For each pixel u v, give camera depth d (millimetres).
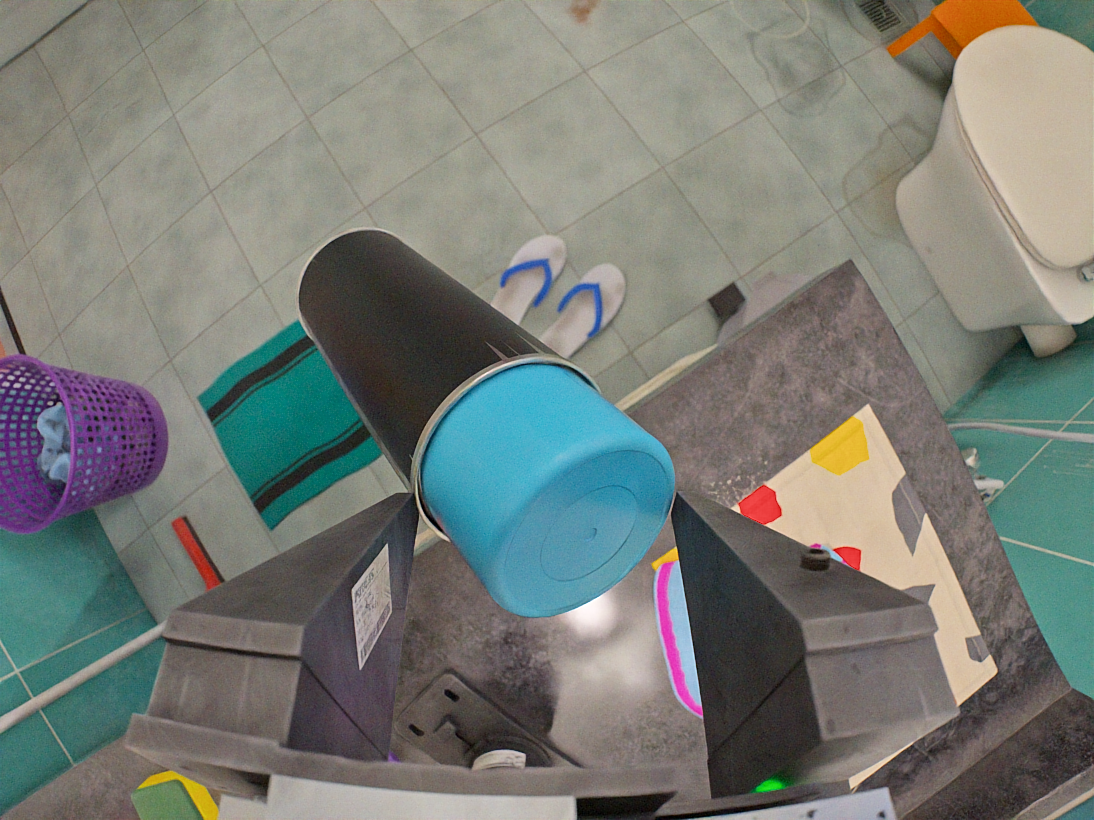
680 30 1318
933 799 444
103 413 1056
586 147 1316
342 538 130
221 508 1317
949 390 1281
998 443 966
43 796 471
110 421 1074
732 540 127
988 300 1110
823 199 1299
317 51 1340
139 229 1341
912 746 452
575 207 1313
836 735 73
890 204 1295
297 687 81
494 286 1313
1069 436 718
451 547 467
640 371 1301
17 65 1369
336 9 1342
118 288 1338
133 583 1319
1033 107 834
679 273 1304
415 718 454
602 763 460
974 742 450
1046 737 425
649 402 466
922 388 461
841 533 458
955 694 451
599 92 1318
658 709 460
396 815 65
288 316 1323
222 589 96
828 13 1310
